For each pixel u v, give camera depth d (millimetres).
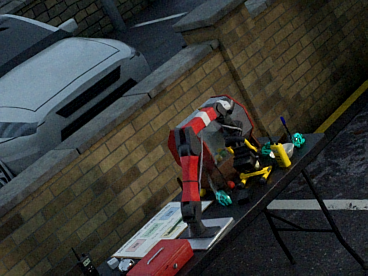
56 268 4781
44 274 4730
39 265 4715
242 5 5760
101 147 5030
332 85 6376
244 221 3771
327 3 6405
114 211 5057
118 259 3965
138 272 3557
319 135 4171
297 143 4132
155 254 3616
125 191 5117
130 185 5143
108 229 5021
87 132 5072
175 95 5412
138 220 5163
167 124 5355
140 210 5178
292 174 3984
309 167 5728
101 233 4988
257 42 5826
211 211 3968
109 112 5240
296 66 6140
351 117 6118
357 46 6595
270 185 3925
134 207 5151
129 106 5155
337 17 6467
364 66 6633
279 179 3938
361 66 6610
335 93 6392
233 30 5691
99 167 5011
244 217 3773
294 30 6153
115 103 5361
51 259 4765
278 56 6029
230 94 5712
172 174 5353
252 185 4015
